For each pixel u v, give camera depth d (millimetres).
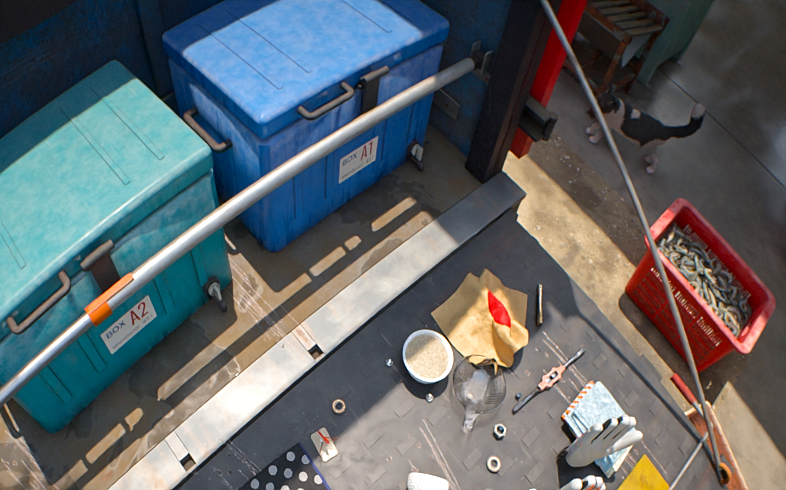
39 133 939
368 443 1181
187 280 1152
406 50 1035
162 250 941
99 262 888
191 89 1079
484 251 1325
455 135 1394
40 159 917
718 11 2916
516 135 1341
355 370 1227
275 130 980
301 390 1212
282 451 1173
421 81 1157
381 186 1375
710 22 2870
